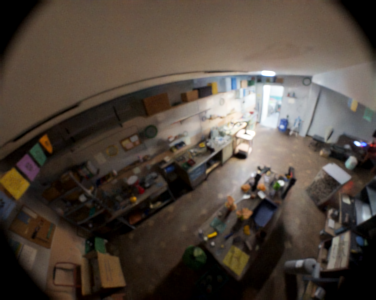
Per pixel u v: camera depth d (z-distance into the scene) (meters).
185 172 2.356
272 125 4.730
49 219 0.885
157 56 0.297
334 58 0.232
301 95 2.948
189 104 2.434
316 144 2.607
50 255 0.550
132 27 0.113
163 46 0.228
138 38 0.153
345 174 0.976
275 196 1.346
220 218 1.319
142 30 0.131
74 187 1.176
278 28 0.141
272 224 1.034
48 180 1.041
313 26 0.093
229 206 1.368
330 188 1.114
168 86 1.966
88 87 0.336
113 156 1.753
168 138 2.254
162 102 1.723
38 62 0.067
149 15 0.098
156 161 2.406
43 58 0.068
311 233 1.048
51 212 0.994
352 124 1.695
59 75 0.136
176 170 2.571
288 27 0.127
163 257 1.405
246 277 0.927
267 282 0.768
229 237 1.071
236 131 3.186
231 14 0.116
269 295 0.609
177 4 0.087
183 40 0.215
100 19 0.071
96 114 1.364
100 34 0.098
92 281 0.700
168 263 1.310
